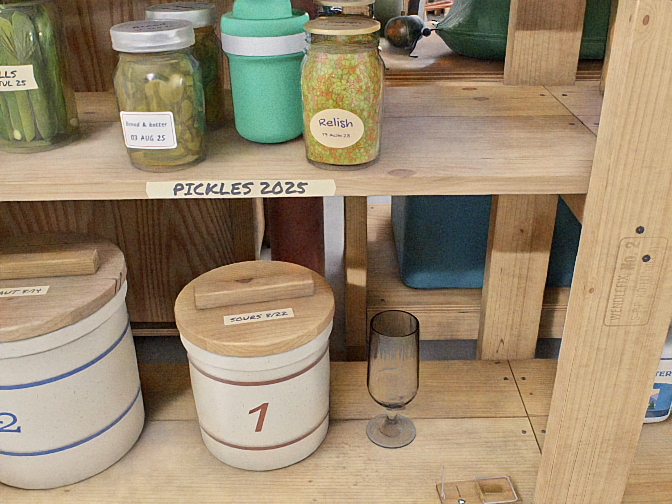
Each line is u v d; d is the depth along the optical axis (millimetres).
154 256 1209
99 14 1014
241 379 823
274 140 684
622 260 612
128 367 901
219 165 647
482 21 1082
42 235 945
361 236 1190
